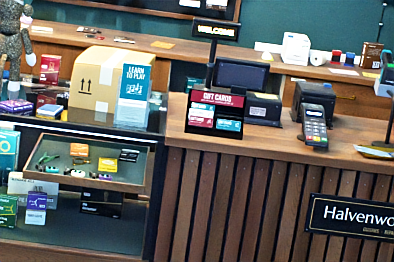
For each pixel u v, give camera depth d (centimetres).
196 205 341.5
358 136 366.7
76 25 524.4
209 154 336.1
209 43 527.6
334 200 340.1
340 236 344.8
